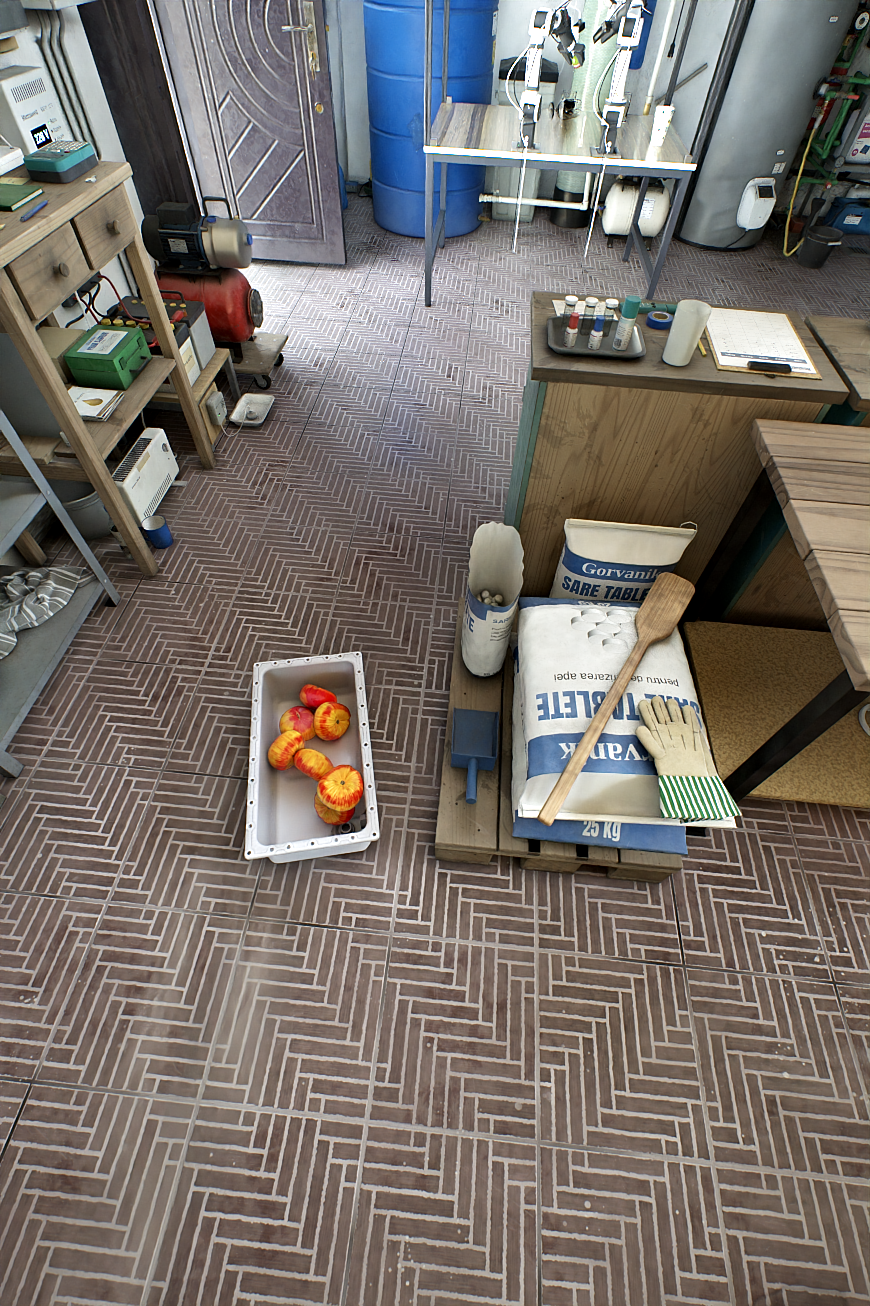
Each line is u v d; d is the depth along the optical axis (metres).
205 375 2.333
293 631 1.855
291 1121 1.122
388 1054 1.191
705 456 1.351
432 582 2.006
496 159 2.758
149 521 2.034
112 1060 1.170
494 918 1.356
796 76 3.289
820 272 3.836
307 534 2.133
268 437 2.496
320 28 2.746
